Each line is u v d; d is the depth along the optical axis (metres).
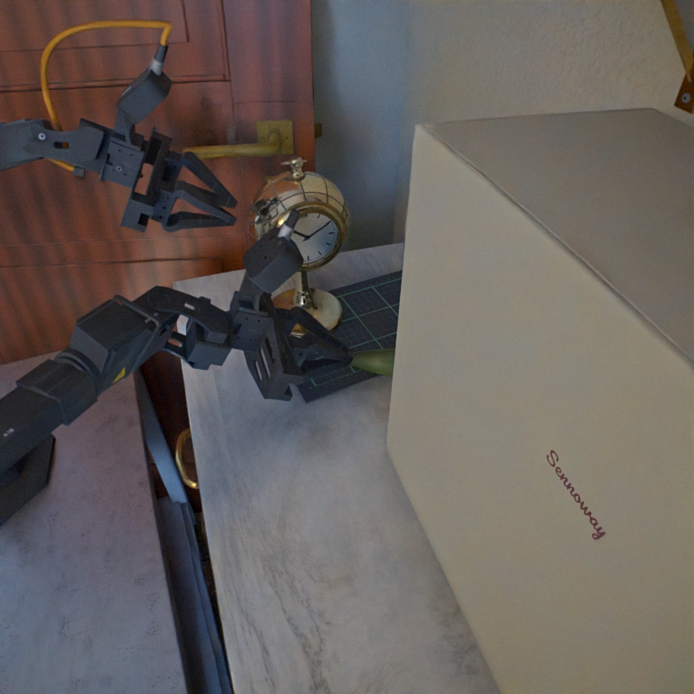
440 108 0.877
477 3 0.703
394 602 0.438
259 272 0.470
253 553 0.469
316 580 0.452
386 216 1.181
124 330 0.405
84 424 0.803
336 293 0.754
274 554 0.469
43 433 0.359
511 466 0.304
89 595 0.606
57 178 0.763
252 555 0.468
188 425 1.165
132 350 0.424
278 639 0.413
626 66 0.491
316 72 0.929
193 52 0.670
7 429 0.338
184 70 0.685
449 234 0.320
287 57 0.673
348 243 1.196
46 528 0.669
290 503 0.509
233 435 0.569
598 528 0.233
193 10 0.636
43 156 0.483
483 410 0.325
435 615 0.429
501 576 0.343
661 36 0.447
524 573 0.311
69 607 0.594
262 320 0.514
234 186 0.794
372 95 0.990
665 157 0.305
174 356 1.025
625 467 0.209
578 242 0.227
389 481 0.529
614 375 0.206
